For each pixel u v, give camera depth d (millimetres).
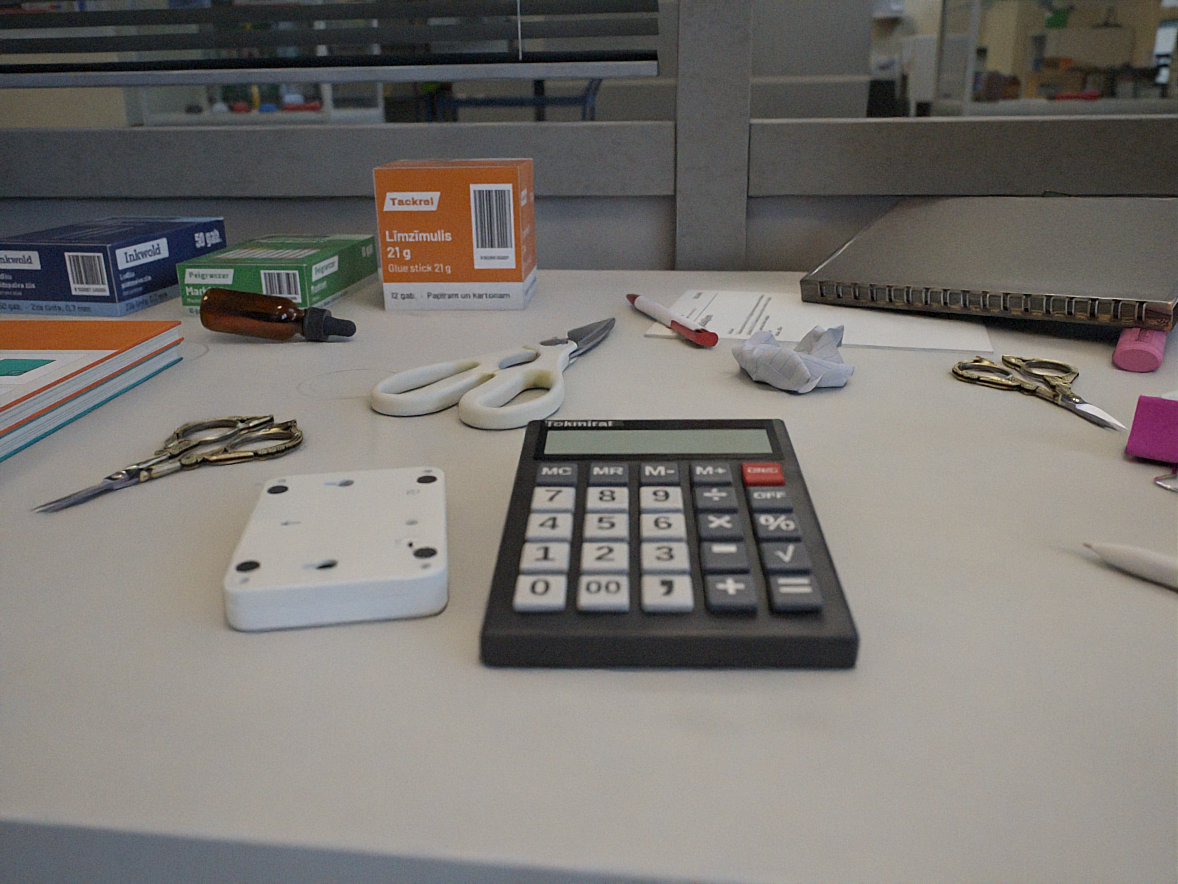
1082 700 263
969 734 250
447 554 342
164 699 270
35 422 472
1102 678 272
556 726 256
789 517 325
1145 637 292
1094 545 336
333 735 254
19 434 460
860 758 242
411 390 539
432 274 720
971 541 354
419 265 719
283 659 288
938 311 662
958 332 633
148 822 225
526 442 392
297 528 337
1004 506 382
